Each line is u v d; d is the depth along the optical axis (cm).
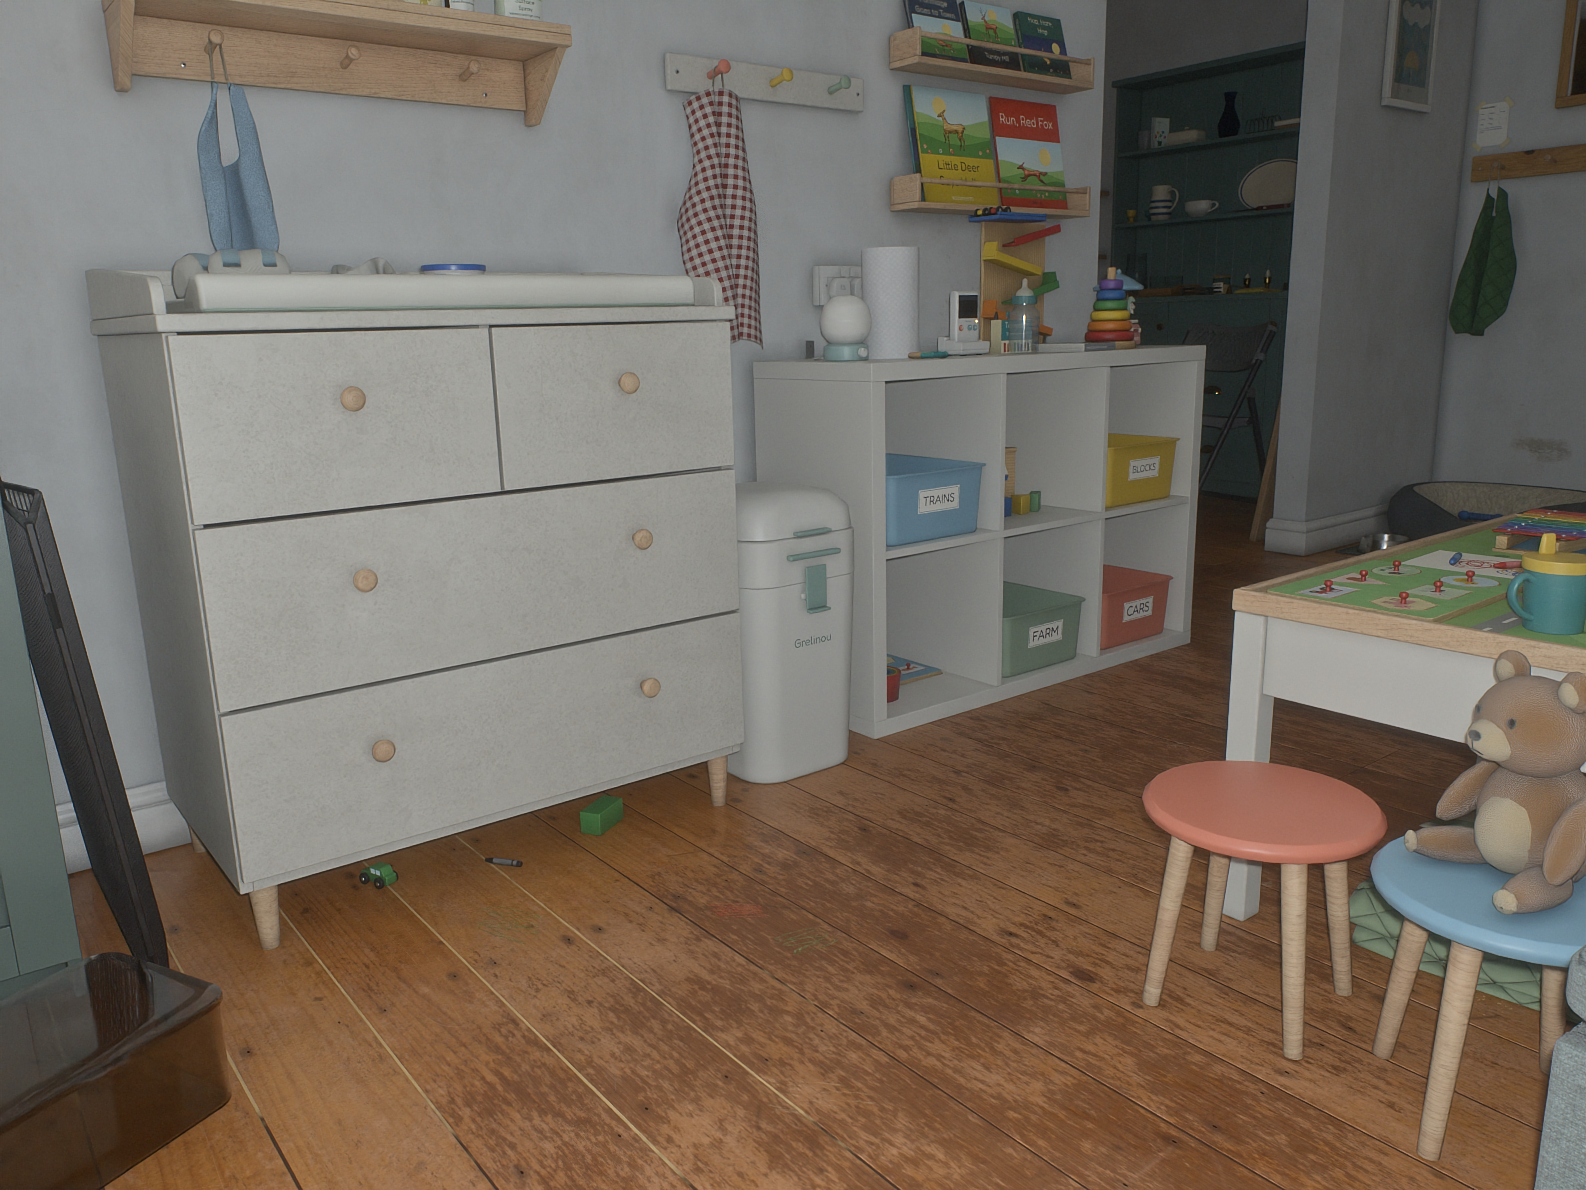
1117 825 202.9
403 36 197.4
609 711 193.5
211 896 185.5
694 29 240.1
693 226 240.4
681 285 191.8
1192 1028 144.8
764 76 250.1
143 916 143.9
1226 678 282.6
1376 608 150.1
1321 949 161.9
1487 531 204.5
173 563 164.0
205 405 149.3
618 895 182.4
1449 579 164.9
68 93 177.8
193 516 150.6
